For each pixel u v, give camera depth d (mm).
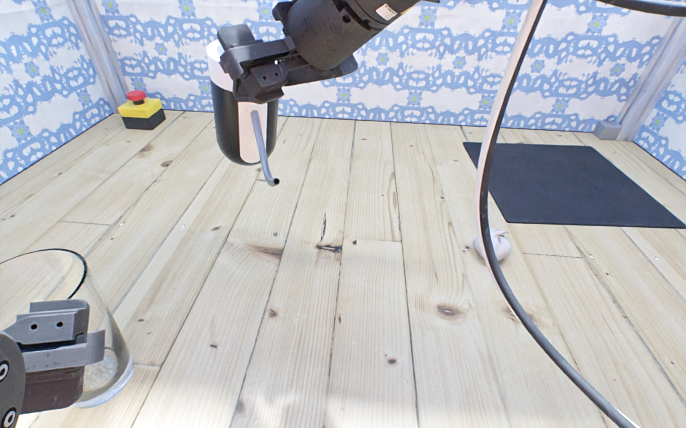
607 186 645
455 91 804
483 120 844
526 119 835
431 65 771
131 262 468
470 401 335
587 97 790
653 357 376
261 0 714
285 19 253
